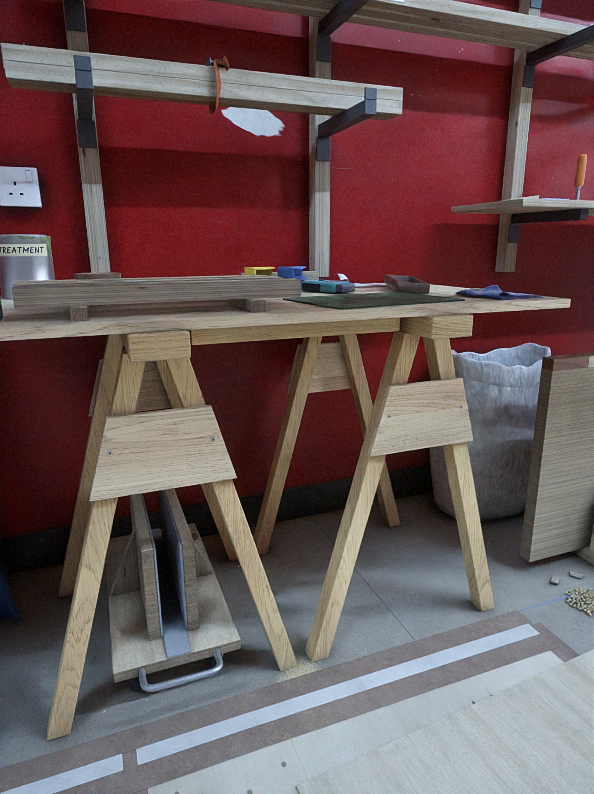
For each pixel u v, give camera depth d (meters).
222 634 1.069
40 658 1.165
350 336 1.483
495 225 1.767
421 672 1.118
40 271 1.139
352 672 1.119
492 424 1.605
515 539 1.627
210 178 1.410
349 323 0.985
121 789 0.880
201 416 0.911
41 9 1.195
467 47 1.580
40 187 1.277
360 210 1.583
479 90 1.627
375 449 1.058
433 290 1.308
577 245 1.913
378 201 1.597
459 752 0.939
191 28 1.310
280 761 0.928
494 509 1.711
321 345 1.502
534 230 1.829
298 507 1.751
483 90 1.632
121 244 1.371
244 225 1.472
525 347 1.812
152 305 1.002
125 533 1.559
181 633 1.066
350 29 1.446
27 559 1.475
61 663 0.945
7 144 1.233
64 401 1.415
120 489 0.891
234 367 1.561
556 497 1.420
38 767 0.918
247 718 1.012
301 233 1.536
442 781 0.888
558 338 1.988
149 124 1.328
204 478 0.941
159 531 1.451
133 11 1.258
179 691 1.077
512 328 1.898
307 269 1.569
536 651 1.174
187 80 1.140
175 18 1.292
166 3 1.278
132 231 1.373
